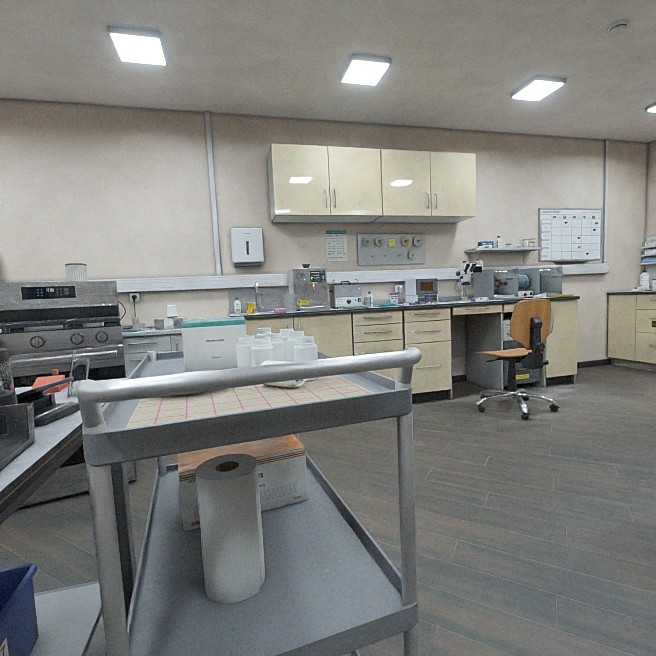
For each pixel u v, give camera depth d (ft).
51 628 3.142
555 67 9.838
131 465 7.260
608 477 6.653
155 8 7.238
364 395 1.830
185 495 2.862
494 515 5.701
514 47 8.937
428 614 4.009
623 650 3.515
